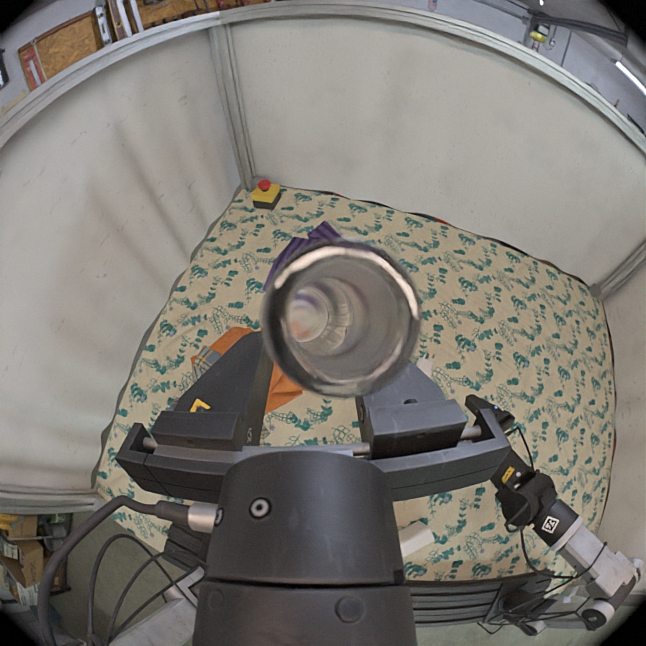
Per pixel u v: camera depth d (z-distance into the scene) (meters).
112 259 0.442
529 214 0.624
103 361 0.478
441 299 0.659
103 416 0.488
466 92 0.413
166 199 0.554
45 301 0.309
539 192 0.546
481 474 0.083
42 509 0.235
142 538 0.398
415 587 0.337
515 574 0.334
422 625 0.283
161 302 0.639
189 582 0.234
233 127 0.638
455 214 0.741
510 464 0.291
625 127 0.197
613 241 0.504
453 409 0.088
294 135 0.668
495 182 0.587
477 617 0.271
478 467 0.080
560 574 0.290
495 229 0.729
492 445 0.077
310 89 0.531
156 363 0.586
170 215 0.591
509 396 0.544
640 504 0.213
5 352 0.229
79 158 0.282
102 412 0.485
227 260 0.715
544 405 0.526
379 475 0.072
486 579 0.341
